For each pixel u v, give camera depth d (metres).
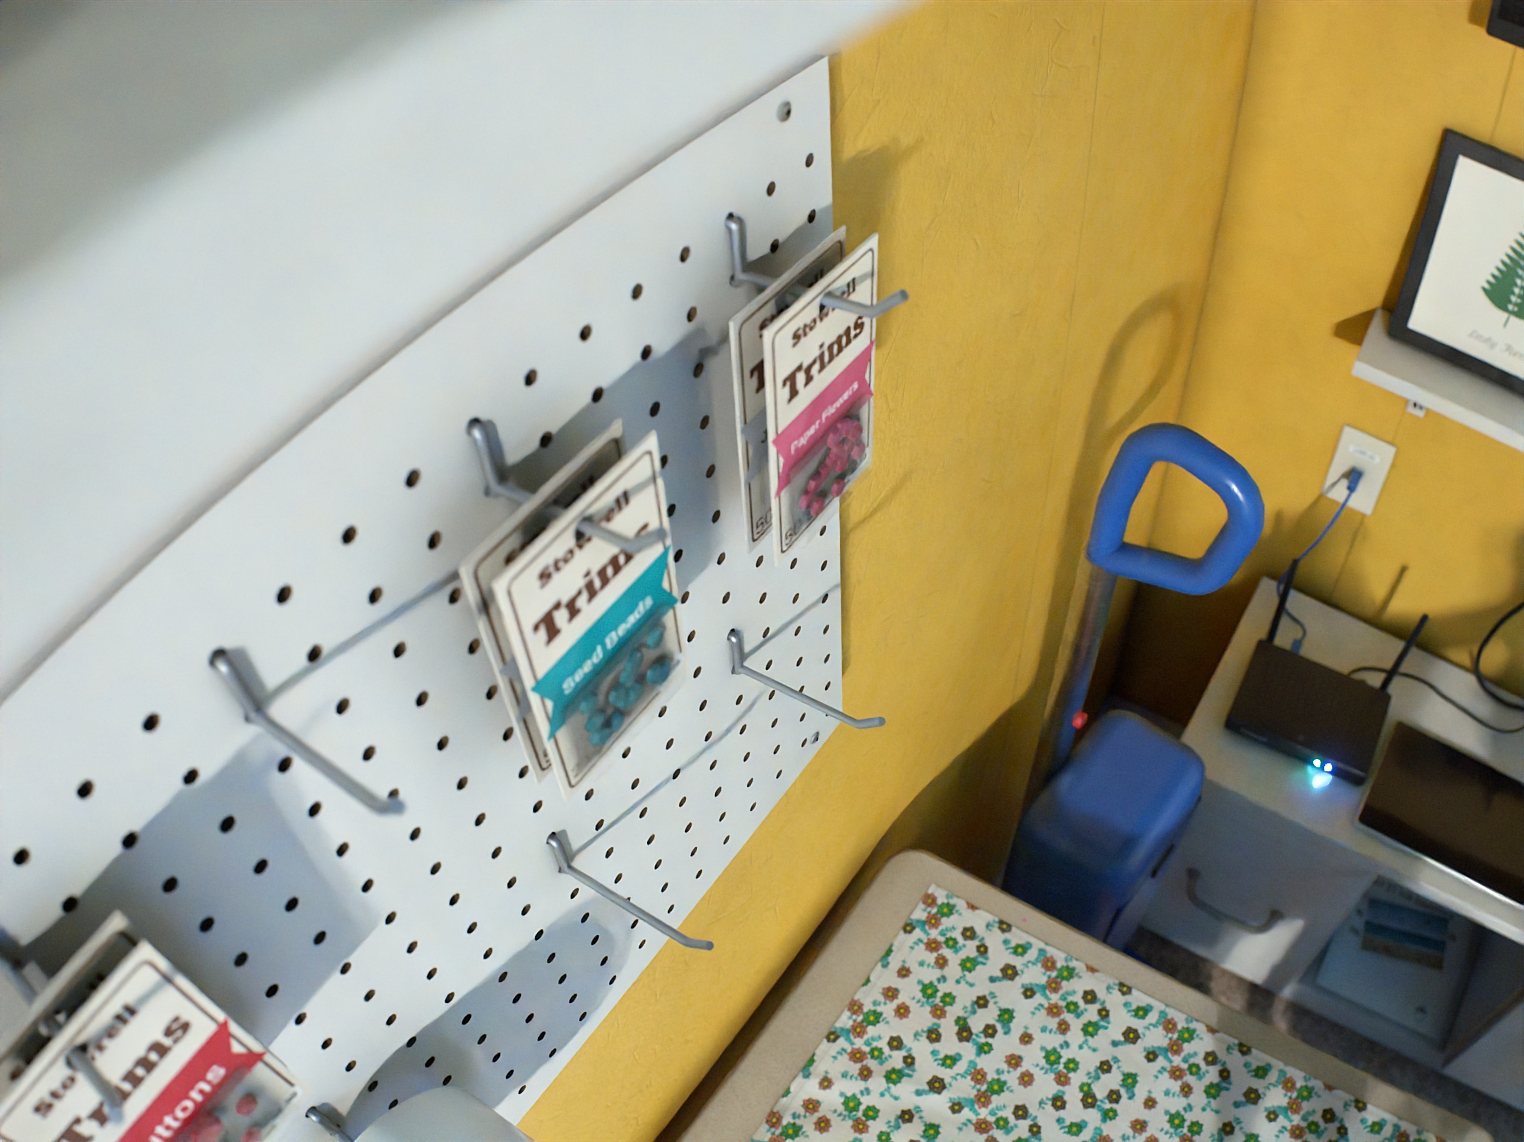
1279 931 1.460
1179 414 1.451
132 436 0.056
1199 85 0.954
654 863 0.583
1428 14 0.923
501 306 0.330
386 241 0.067
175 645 0.275
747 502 0.458
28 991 0.247
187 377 0.058
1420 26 0.937
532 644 0.347
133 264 0.052
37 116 0.062
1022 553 1.044
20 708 0.237
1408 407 1.231
